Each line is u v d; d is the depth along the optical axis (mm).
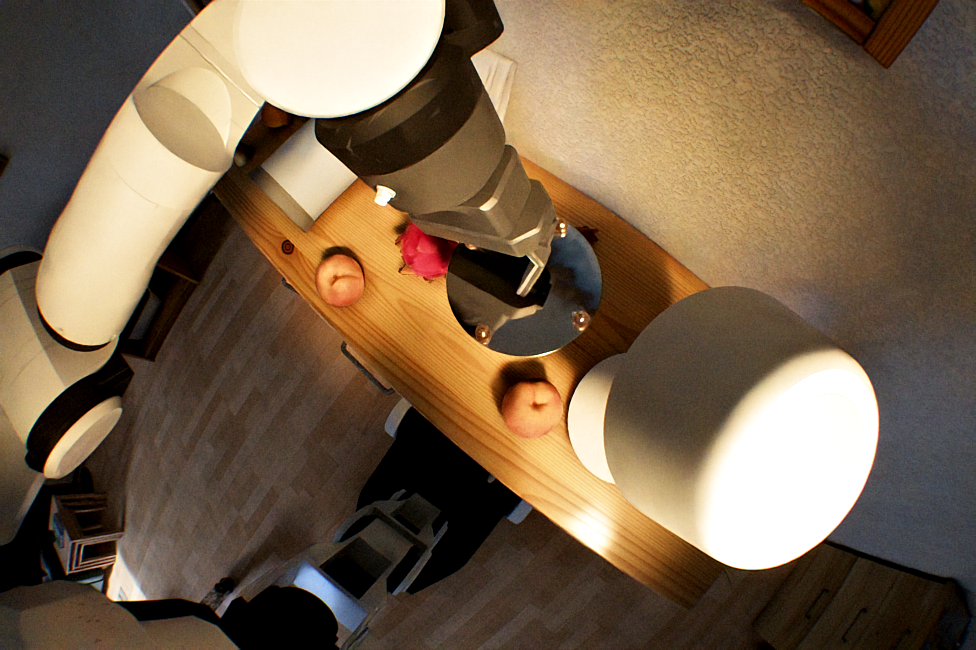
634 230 538
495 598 1172
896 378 279
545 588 1167
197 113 112
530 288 313
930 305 182
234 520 1303
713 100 259
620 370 234
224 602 1196
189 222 1675
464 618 1157
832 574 769
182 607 185
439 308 534
